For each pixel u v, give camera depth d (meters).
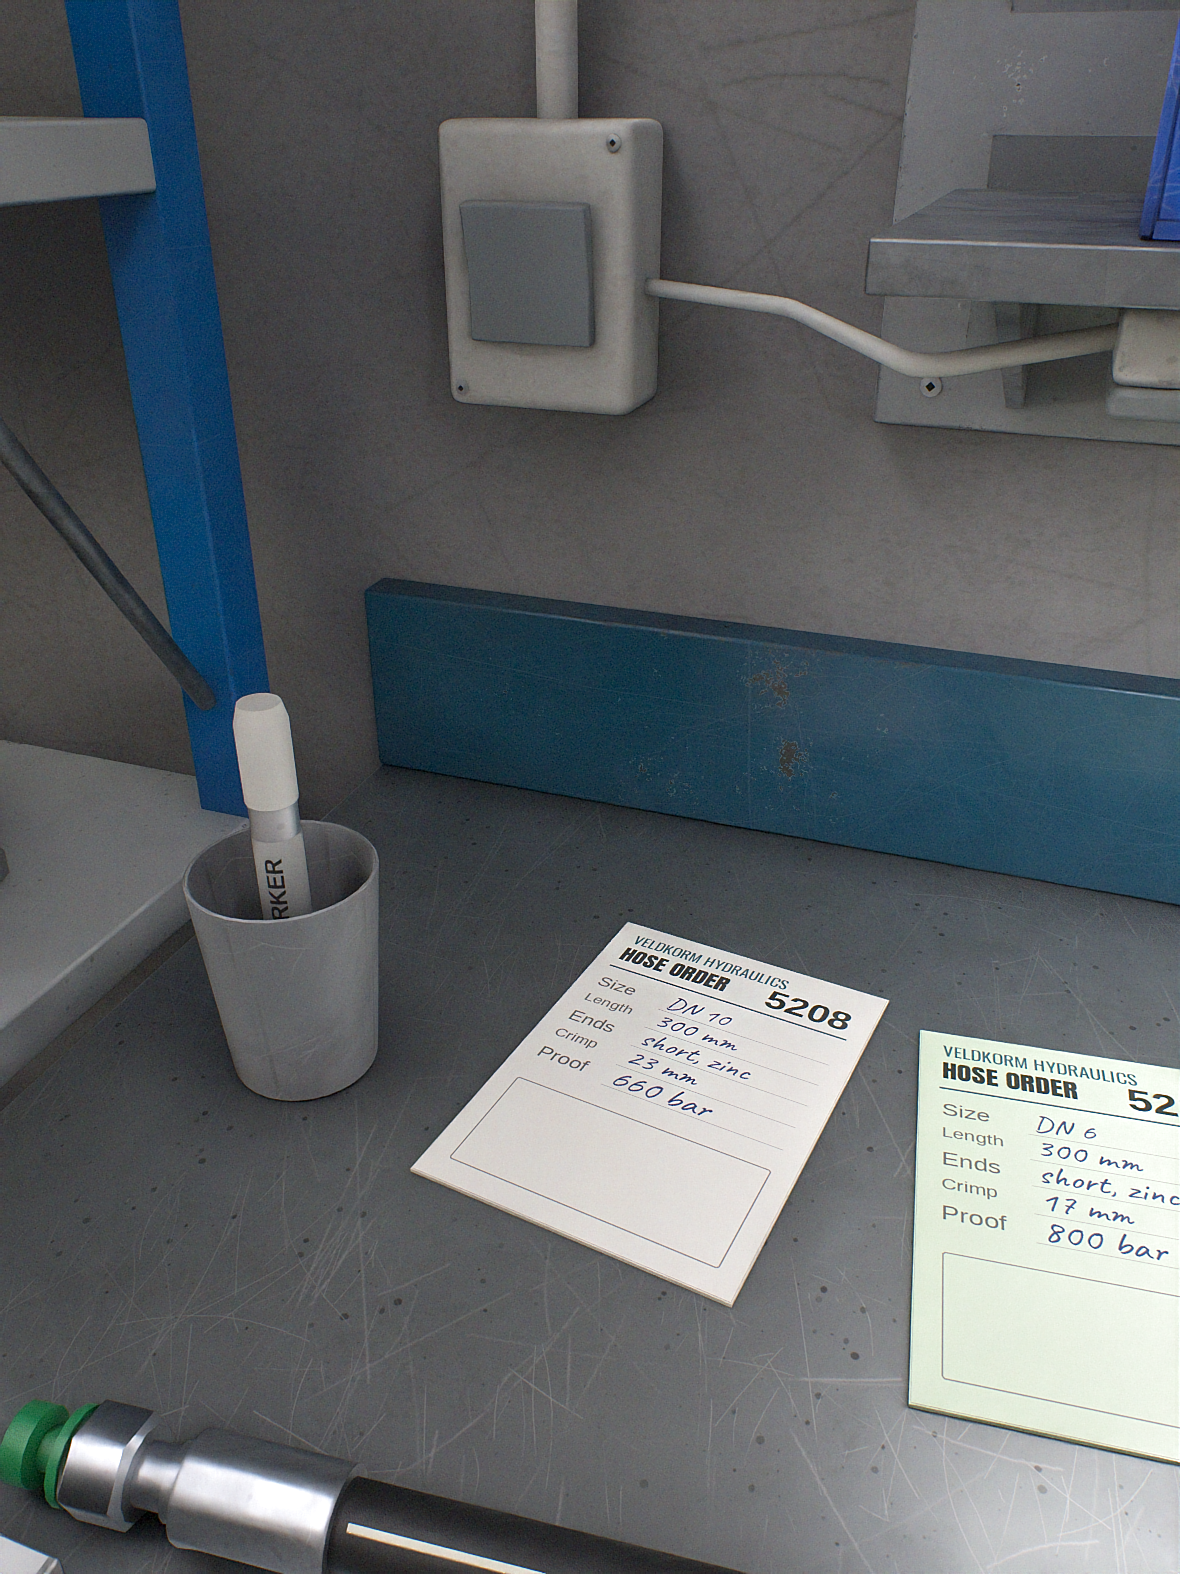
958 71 0.411
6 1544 0.251
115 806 0.622
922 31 0.410
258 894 0.426
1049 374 0.443
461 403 0.541
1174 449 0.454
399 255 0.521
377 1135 0.397
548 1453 0.304
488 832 0.561
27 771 0.655
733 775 0.552
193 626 0.570
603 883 0.525
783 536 0.519
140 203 0.484
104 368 0.595
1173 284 0.259
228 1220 0.367
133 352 0.516
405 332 0.535
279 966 0.378
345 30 0.487
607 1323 0.336
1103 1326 0.334
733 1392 0.318
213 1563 0.281
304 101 0.505
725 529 0.526
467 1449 0.305
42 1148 0.392
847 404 0.486
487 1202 0.372
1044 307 0.430
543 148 0.444
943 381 0.455
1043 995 0.459
